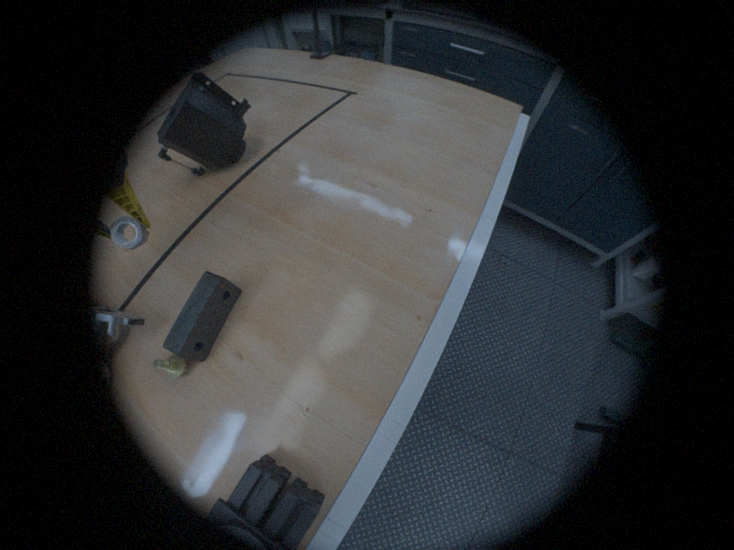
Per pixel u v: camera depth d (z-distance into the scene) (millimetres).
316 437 240
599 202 926
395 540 696
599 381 944
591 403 902
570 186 957
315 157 433
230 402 251
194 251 338
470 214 379
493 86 796
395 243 350
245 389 258
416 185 404
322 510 208
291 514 181
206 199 386
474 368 981
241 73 655
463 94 580
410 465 818
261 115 511
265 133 474
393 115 508
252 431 239
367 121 493
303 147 448
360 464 232
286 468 223
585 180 891
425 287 320
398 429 249
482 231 368
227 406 249
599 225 1014
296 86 583
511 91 777
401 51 840
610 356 995
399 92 566
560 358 996
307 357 278
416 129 483
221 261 331
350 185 400
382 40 1279
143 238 276
